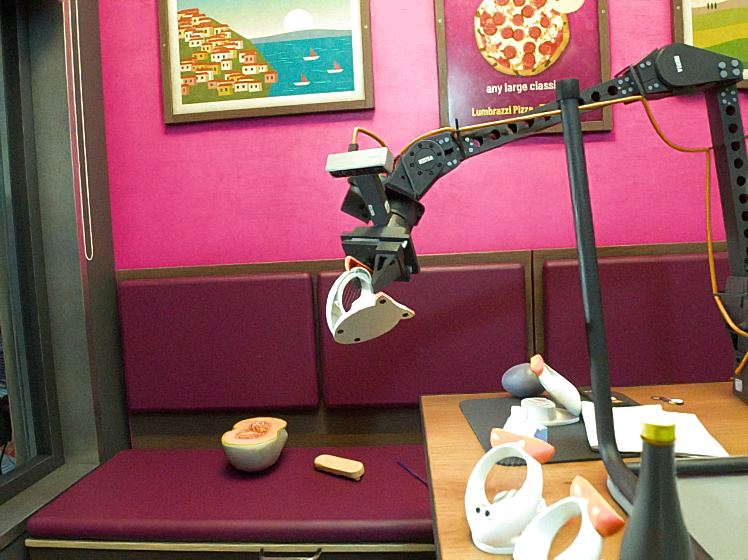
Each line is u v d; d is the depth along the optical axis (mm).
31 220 1371
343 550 1065
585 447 686
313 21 1486
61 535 1107
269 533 1070
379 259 723
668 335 1413
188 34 1514
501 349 1447
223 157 1544
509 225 1501
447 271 1444
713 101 796
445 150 818
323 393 1507
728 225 817
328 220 1536
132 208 1574
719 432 713
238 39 1505
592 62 1441
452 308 1449
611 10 1439
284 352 1490
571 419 776
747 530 446
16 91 1343
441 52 1459
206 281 1494
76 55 1426
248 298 1487
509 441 511
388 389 1477
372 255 745
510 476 625
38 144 1396
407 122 1500
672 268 1400
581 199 586
